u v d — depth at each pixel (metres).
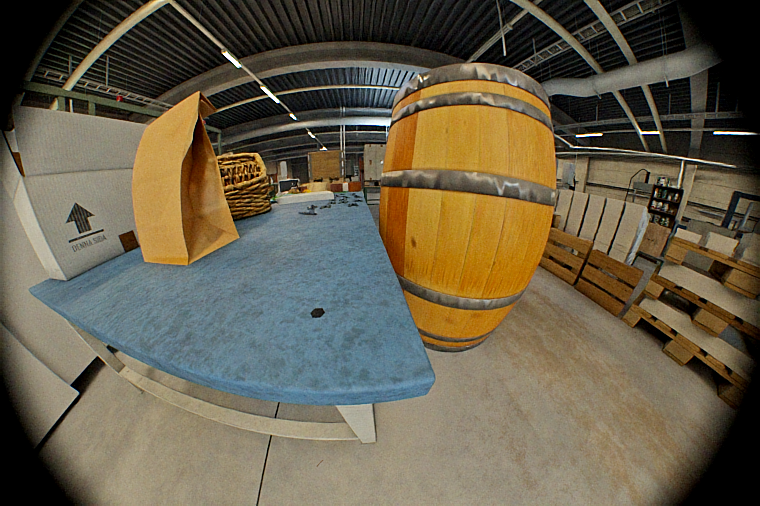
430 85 0.292
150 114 0.635
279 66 2.568
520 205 0.291
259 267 0.149
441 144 0.320
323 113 6.887
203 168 0.173
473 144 0.284
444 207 0.355
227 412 0.230
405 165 0.402
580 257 0.820
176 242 0.141
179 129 0.113
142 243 0.139
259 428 0.223
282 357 0.065
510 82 0.209
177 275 0.122
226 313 0.086
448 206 0.349
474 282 0.385
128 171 0.169
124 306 0.060
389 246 0.540
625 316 0.428
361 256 0.175
